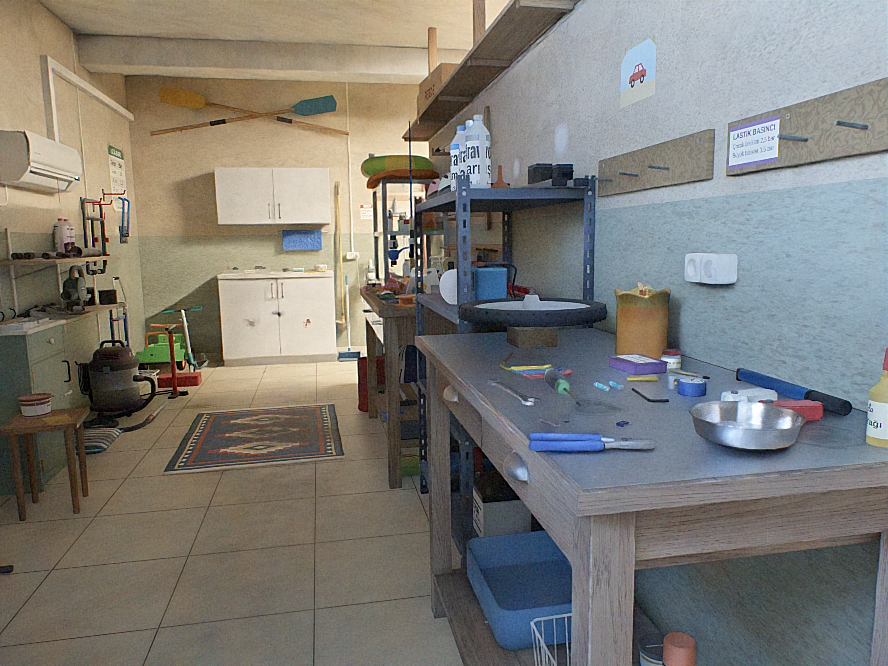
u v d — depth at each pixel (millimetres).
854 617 1124
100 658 1887
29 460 3001
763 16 1285
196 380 5478
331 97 6530
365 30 4976
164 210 6408
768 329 1309
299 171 6331
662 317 1553
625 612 816
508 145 3002
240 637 1976
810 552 1221
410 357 4657
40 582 2319
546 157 2518
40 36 4277
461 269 2032
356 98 6613
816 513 874
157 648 1929
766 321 1314
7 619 2092
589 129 2115
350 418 4407
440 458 1987
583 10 2122
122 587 2276
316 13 4589
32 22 4163
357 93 6608
